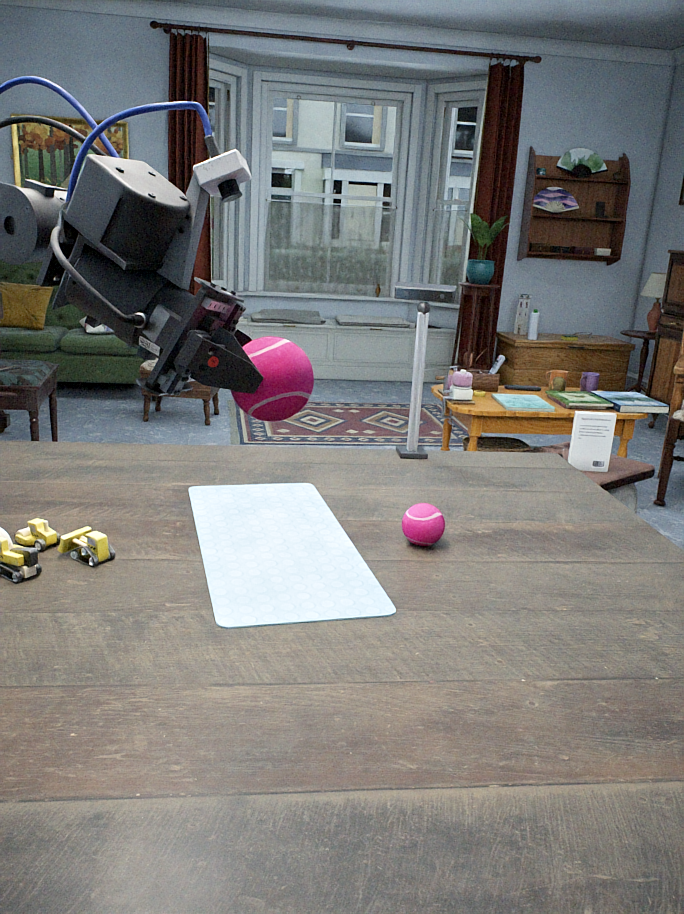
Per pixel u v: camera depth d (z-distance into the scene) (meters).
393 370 6.408
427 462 1.660
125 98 5.403
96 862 0.594
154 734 0.744
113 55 5.317
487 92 5.648
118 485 1.413
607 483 2.443
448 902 0.577
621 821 0.667
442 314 6.469
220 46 5.392
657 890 0.598
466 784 0.701
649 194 6.075
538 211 5.995
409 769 0.716
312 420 4.997
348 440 4.581
